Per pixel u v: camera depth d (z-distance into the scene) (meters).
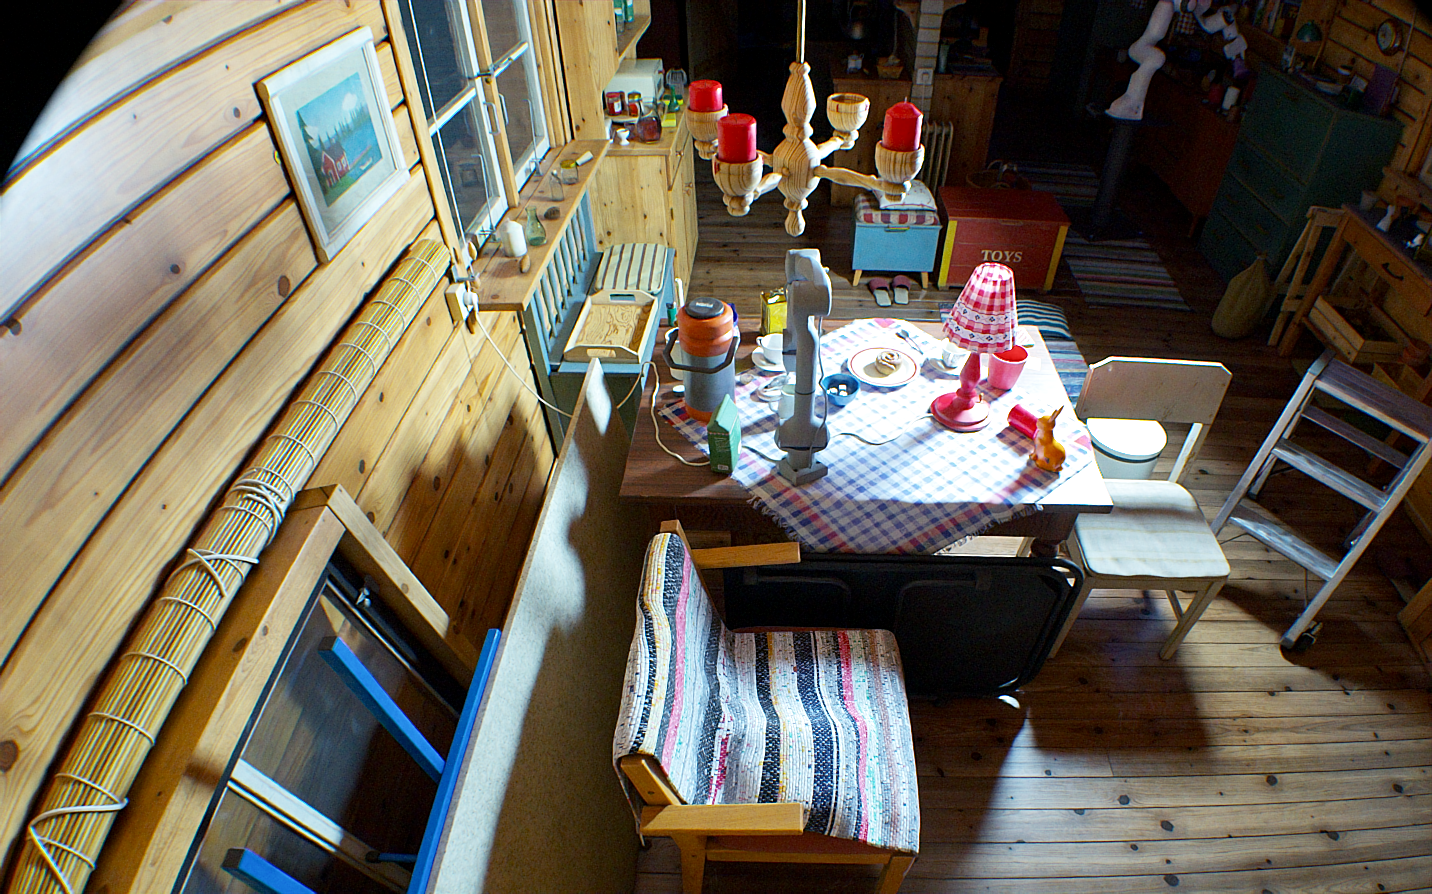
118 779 0.785
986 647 2.017
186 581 0.948
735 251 4.149
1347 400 2.015
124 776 0.795
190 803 0.832
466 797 1.142
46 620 0.766
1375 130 3.005
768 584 1.835
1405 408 1.980
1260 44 4.040
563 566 1.603
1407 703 2.171
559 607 1.562
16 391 0.708
